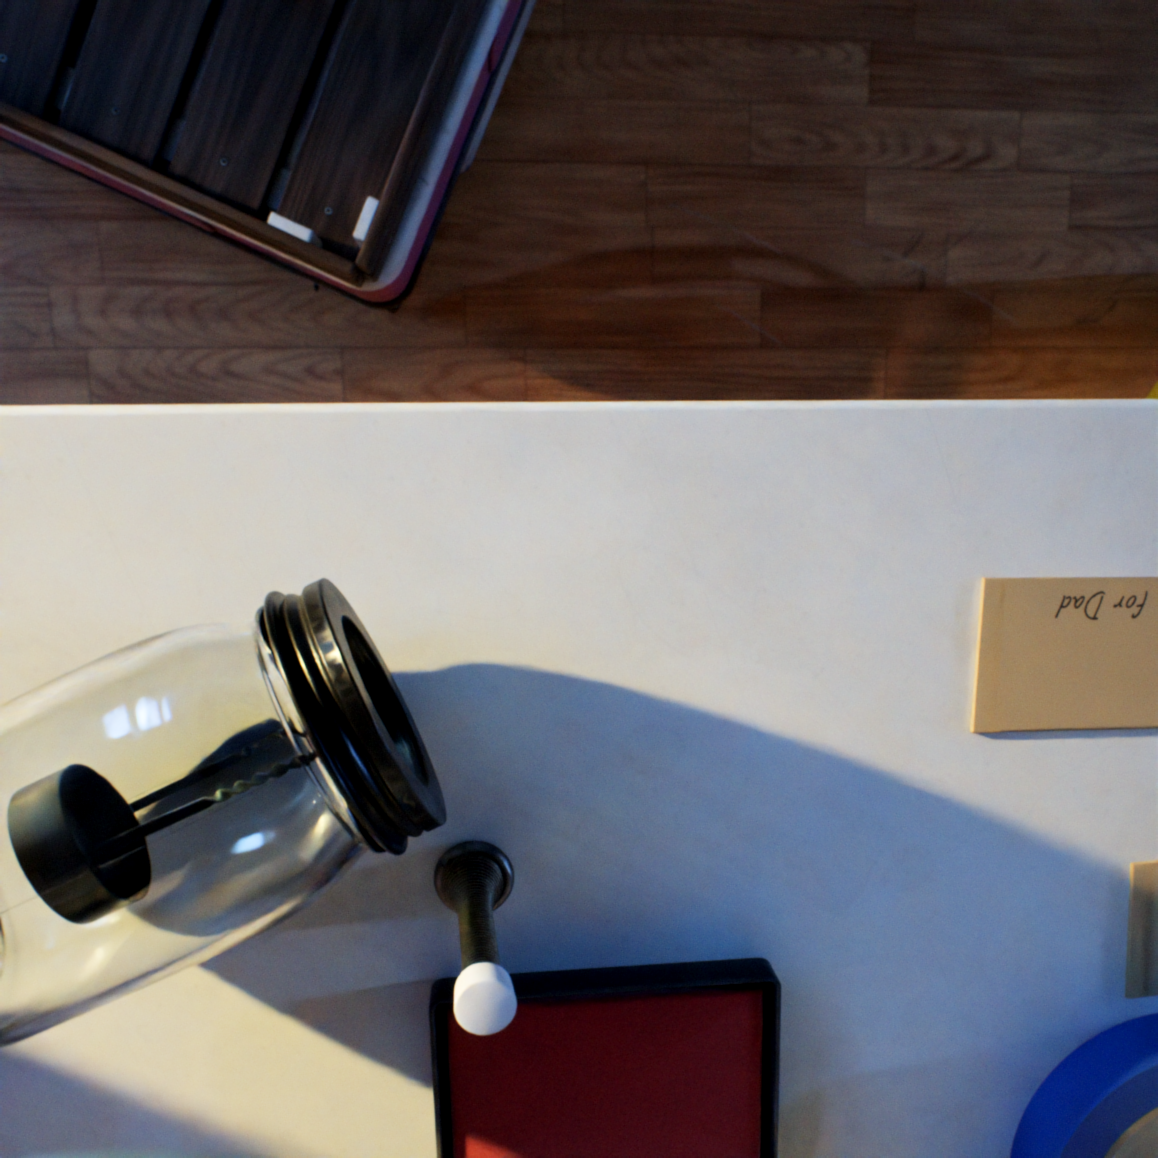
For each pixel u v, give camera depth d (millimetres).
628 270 1018
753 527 330
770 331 1046
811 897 359
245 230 706
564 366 1030
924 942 367
